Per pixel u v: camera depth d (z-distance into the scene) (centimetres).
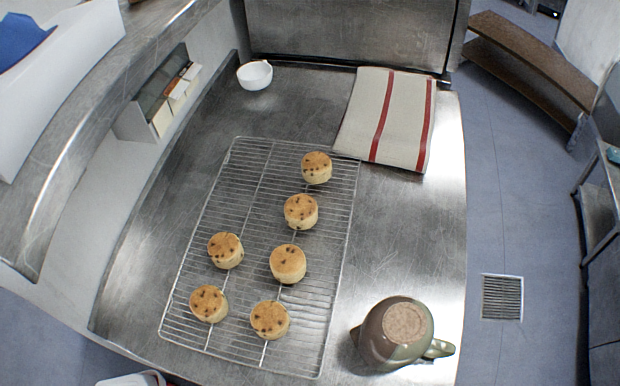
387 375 54.1
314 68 106.2
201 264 67.4
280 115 90.9
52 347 129.3
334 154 79.8
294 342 58.4
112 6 26.2
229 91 98.0
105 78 25.6
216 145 85.7
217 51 93.7
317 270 66.3
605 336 99.7
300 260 60.9
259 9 91.3
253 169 80.8
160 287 64.4
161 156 76.4
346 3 84.9
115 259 61.4
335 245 69.2
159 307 62.0
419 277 64.5
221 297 57.3
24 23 19.4
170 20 31.1
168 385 114.9
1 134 17.3
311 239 67.7
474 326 141.4
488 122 215.6
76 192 50.1
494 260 159.6
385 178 78.1
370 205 74.2
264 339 56.7
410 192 75.8
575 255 155.5
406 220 71.8
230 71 100.3
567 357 121.1
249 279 63.3
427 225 70.9
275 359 56.6
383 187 76.8
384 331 44.9
